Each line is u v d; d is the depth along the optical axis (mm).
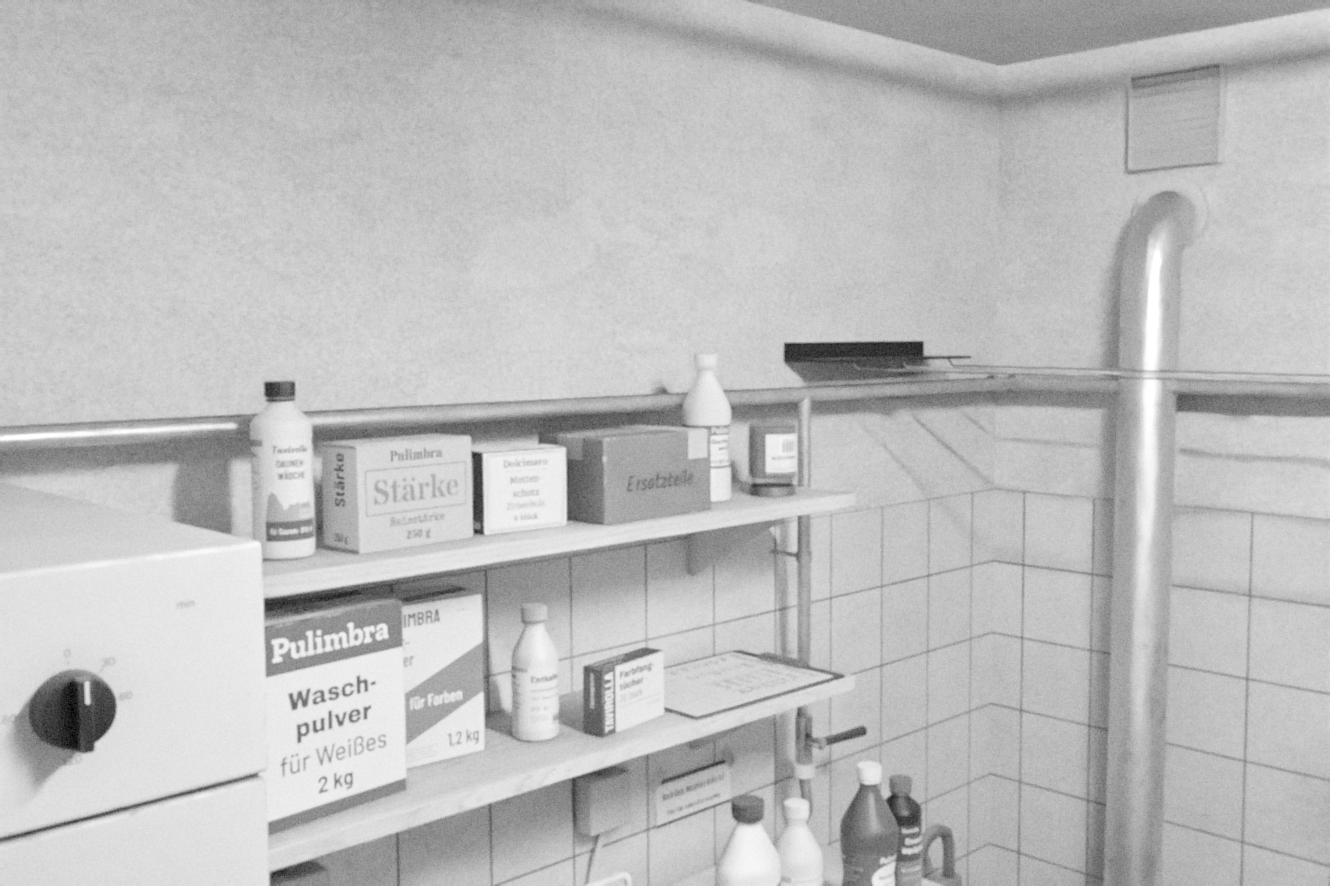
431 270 1691
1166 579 2317
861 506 2356
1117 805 2358
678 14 1974
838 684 1946
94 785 809
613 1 1883
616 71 1894
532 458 1588
